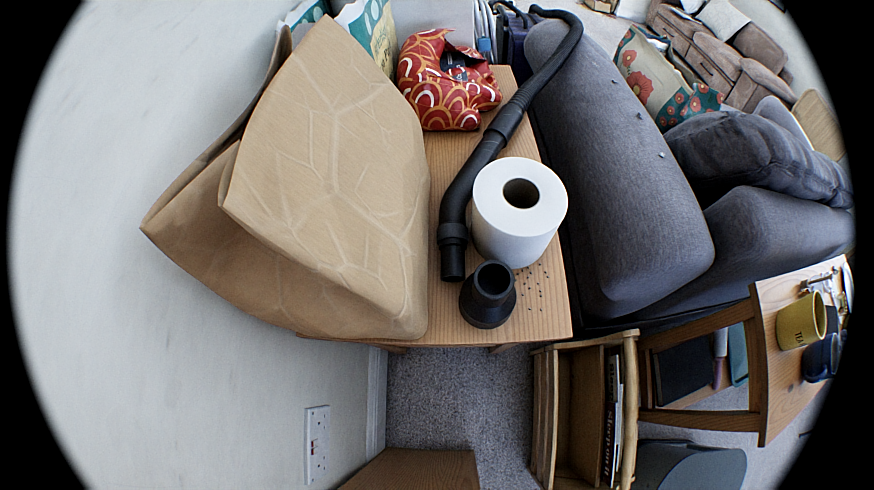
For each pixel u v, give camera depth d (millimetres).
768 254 230
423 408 803
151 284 162
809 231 195
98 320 101
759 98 913
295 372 387
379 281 195
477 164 409
